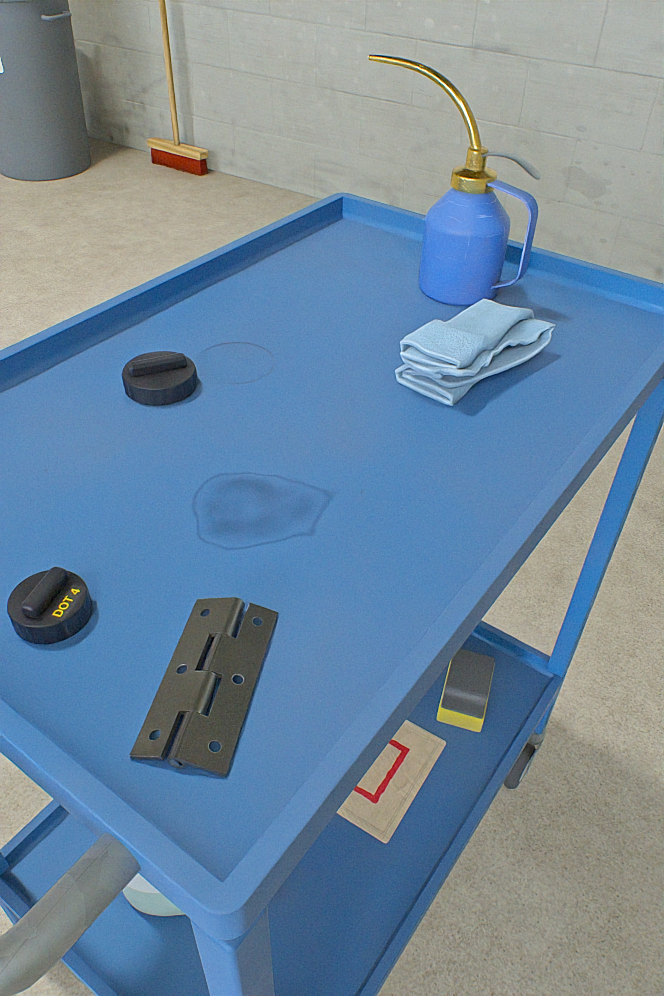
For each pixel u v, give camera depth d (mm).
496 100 2507
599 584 932
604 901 1080
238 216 2929
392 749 983
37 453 530
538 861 1120
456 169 666
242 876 300
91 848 316
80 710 378
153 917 826
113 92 3377
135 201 3014
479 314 619
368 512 494
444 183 2765
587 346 663
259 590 441
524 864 1116
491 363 608
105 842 315
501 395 601
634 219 2478
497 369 601
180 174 3260
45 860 868
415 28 2521
